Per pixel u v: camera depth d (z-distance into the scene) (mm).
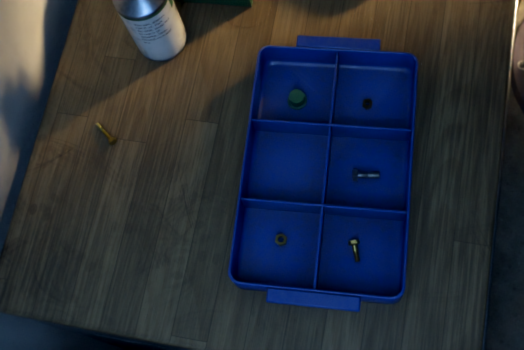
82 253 864
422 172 846
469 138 853
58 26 981
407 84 880
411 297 801
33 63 929
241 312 818
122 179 889
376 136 853
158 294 837
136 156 896
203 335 815
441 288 801
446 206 830
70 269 859
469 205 827
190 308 827
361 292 806
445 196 834
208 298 828
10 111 891
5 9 848
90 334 1064
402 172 845
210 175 877
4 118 880
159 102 917
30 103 936
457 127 859
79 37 962
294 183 856
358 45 865
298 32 926
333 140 868
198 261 844
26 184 902
